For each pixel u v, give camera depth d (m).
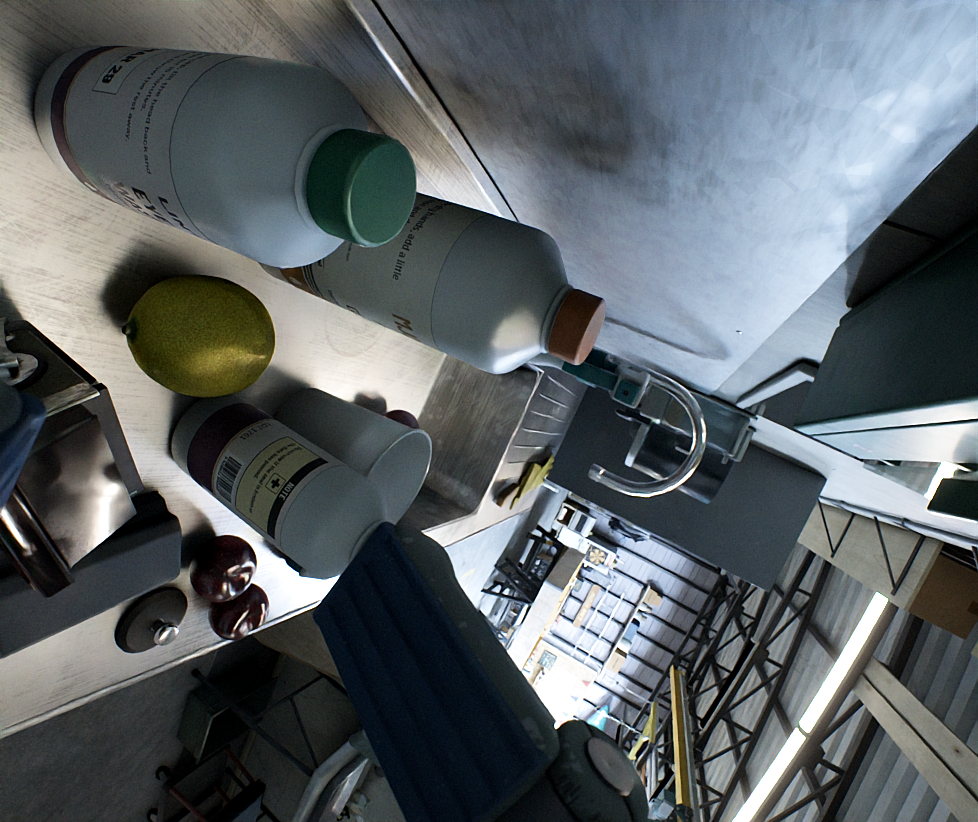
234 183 0.136
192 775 1.966
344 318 0.441
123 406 0.284
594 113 0.258
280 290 0.360
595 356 0.417
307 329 0.405
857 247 0.256
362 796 2.058
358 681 0.066
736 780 4.927
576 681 10.344
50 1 0.168
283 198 0.144
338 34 0.252
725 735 6.173
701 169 0.263
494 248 0.241
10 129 0.178
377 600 0.069
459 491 1.148
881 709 2.693
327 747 2.272
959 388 0.150
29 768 1.265
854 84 0.158
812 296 0.357
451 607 0.065
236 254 0.311
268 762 2.401
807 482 1.552
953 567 1.670
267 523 0.288
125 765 1.660
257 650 2.203
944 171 0.177
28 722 0.297
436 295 0.251
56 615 0.257
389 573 0.070
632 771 0.056
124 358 0.272
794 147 0.207
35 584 0.159
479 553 5.455
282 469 0.295
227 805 1.836
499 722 0.053
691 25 0.169
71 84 0.164
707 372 0.818
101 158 0.163
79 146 0.168
